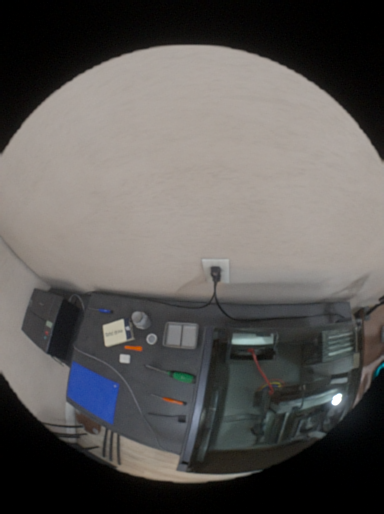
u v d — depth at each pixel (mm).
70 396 456
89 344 611
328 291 481
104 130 195
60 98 104
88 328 659
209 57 82
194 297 661
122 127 193
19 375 502
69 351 699
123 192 306
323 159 173
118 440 749
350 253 313
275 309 561
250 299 606
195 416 263
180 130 197
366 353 323
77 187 298
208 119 177
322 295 510
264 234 340
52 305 696
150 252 461
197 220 343
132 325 637
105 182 287
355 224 242
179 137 207
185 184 278
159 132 202
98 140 210
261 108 145
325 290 479
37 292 784
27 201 331
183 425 382
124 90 135
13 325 632
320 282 445
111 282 688
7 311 601
